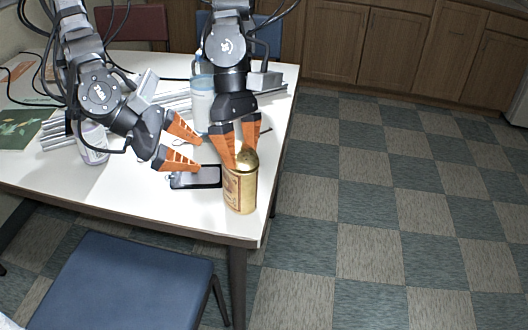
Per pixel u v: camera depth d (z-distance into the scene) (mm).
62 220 1484
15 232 1387
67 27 444
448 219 1565
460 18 1944
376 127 2191
